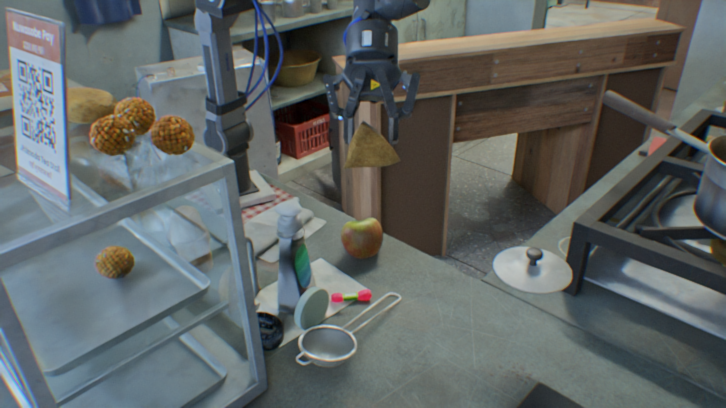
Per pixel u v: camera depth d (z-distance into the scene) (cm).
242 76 211.1
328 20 282.1
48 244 44.4
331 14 282.0
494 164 317.1
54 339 56.9
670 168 97.3
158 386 69.4
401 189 217.9
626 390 70.1
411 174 215.9
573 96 223.2
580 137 240.0
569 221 105.0
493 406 68.4
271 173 236.3
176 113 203.6
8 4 228.7
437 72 194.5
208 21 94.7
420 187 220.2
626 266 88.2
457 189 292.3
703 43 281.7
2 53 232.9
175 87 199.4
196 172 53.1
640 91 231.1
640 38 214.1
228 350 74.7
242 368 71.8
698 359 74.3
